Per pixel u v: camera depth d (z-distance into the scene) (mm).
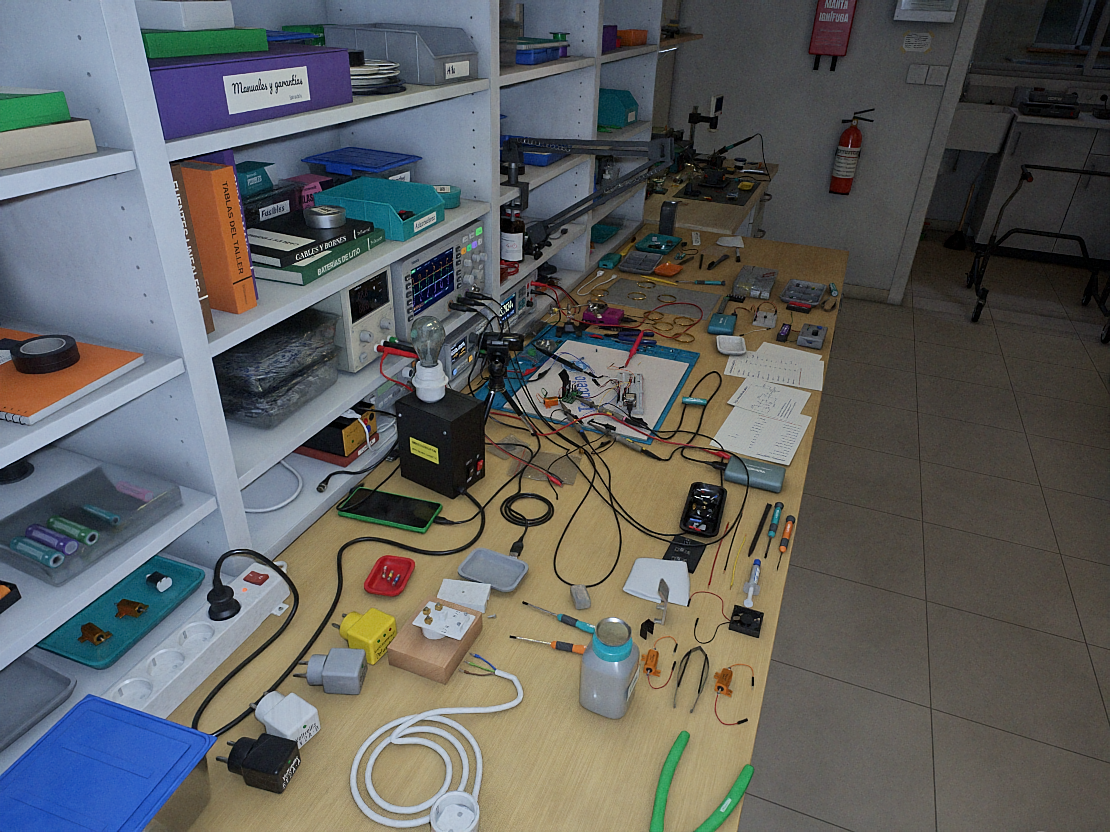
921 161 3829
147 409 928
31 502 932
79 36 708
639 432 1421
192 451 933
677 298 2057
